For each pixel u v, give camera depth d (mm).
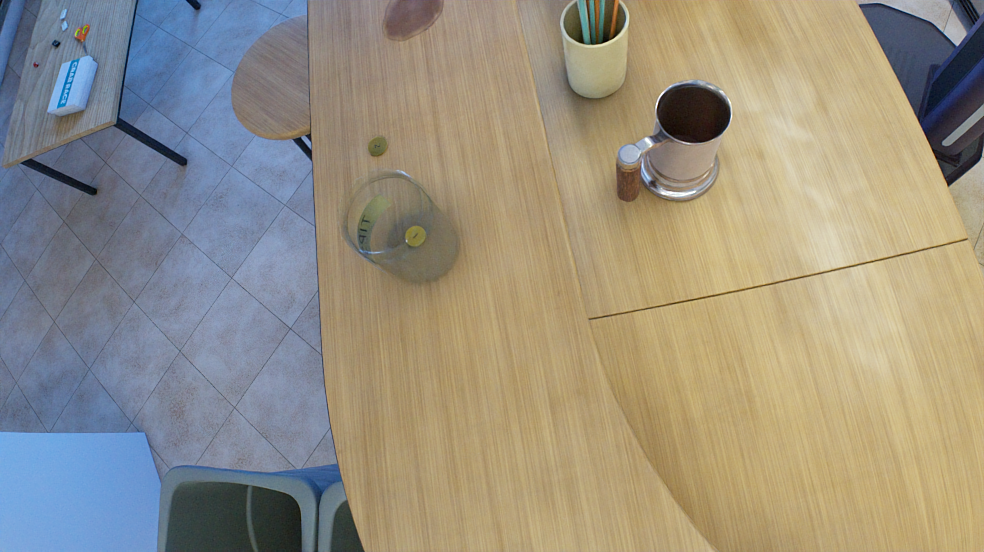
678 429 595
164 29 2399
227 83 2173
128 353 1895
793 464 553
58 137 1741
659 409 606
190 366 1811
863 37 674
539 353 511
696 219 660
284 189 1934
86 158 2272
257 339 1777
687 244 654
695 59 725
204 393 1766
